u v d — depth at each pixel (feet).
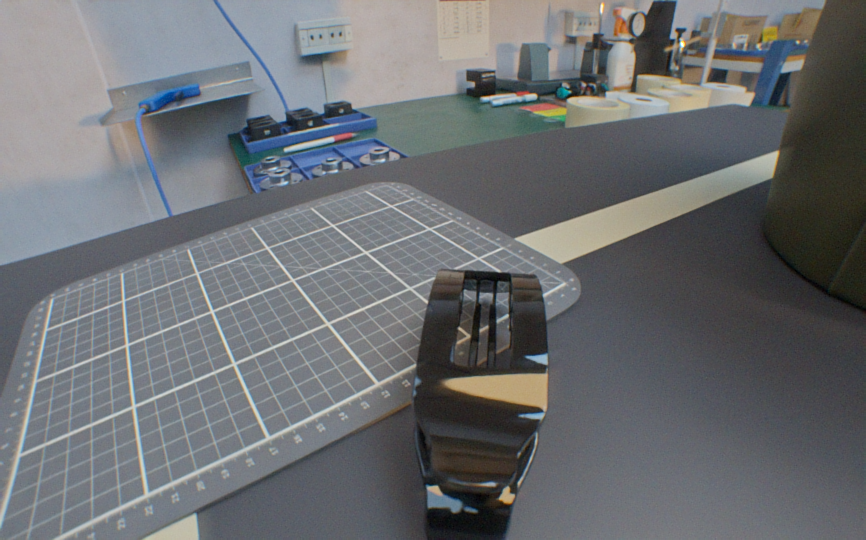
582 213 1.007
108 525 0.414
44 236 2.674
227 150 3.022
